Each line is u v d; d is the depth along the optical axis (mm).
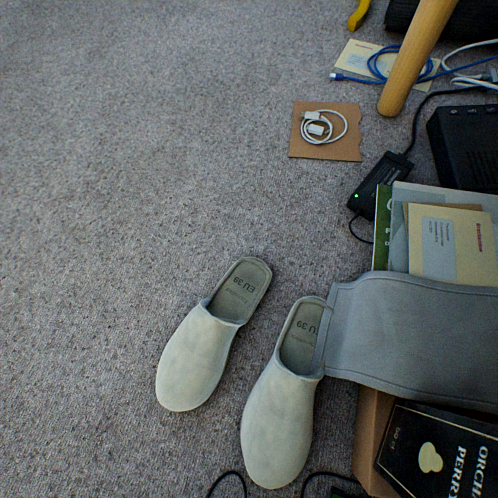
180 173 612
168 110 683
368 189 526
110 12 843
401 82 554
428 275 384
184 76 723
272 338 475
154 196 594
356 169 586
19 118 706
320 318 466
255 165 606
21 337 503
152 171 619
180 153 632
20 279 545
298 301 474
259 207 568
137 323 499
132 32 803
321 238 535
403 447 300
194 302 507
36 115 706
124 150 646
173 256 542
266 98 676
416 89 654
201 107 679
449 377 337
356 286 445
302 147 611
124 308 511
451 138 534
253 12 801
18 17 858
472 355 343
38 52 795
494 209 422
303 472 405
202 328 416
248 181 593
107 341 491
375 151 600
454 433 239
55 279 540
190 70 730
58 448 437
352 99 657
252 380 454
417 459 270
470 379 334
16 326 511
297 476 404
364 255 518
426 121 620
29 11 866
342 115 631
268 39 754
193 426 435
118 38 797
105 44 791
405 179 570
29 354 492
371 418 368
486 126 539
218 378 428
